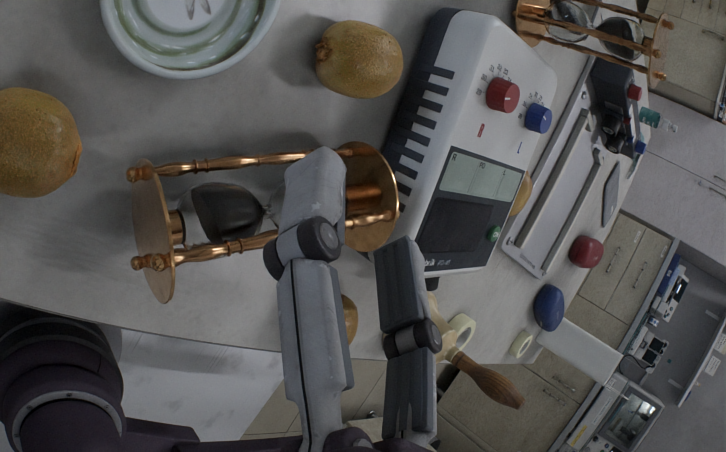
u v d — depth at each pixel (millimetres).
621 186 946
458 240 364
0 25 134
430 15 311
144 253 216
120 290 241
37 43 152
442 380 2766
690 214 2197
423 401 118
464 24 284
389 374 134
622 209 2502
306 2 242
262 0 207
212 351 533
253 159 241
